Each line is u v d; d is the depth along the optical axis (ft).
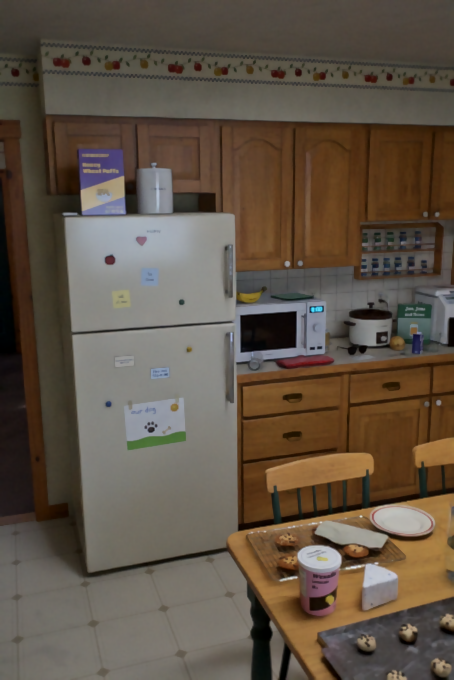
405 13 8.212
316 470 6.903
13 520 11.872
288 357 11.365
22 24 8.492
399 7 7.952
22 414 17.882
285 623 5.062
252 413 10.558
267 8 7.911
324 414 10.997
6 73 10.198
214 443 10.140
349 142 11.100
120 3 7.643
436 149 11.660
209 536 10.456
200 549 10.453
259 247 10.980
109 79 9.638
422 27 8.893
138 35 9.107
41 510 11.804
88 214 8.982
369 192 11.416
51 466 11.743
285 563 5.720
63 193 9.864
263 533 6.432
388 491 11.766
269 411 10.650
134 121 9.975
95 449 9.543
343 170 11.176
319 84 10.676
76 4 7.664
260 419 10.637
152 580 9.952
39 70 10.030
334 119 10.889
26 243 10.768
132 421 9.632
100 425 9.491
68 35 9.067
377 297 13.127
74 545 11.000
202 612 9.163
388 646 4.783
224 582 9.875
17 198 10.581
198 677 7.919
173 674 7.974
